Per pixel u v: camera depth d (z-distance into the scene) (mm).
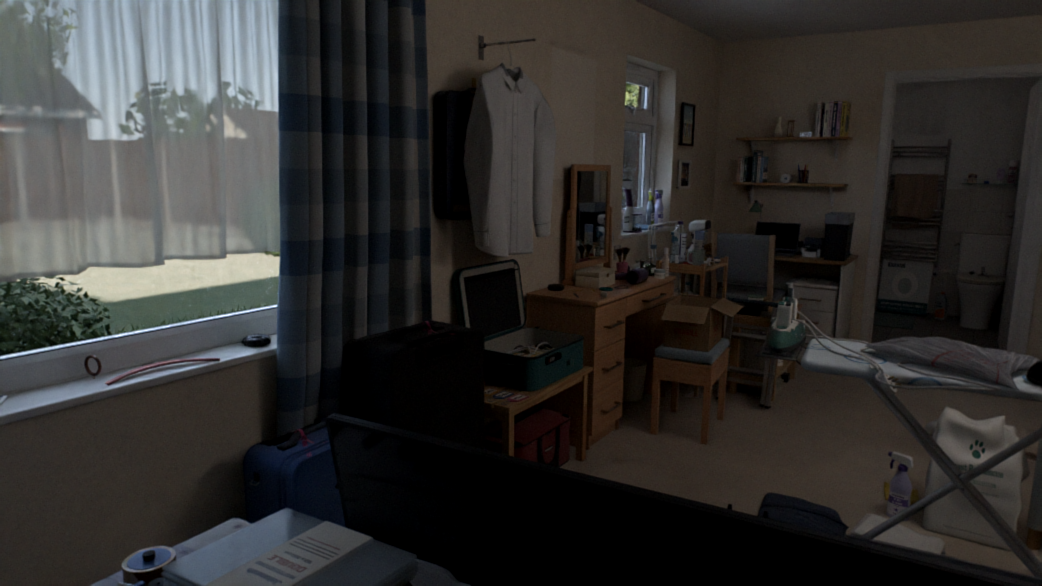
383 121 2357
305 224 2144
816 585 1052
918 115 6571
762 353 2183
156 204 1877
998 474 2537
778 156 5413
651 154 4934
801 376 4634
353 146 2283
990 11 4340
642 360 4173
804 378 4590
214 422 2096
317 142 2132
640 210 4898
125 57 1794
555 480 1239
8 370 1743
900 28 4850
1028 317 4660
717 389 4279
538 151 3128
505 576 1385
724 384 3765
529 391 2850
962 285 6040
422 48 2539
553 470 1271
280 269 2157
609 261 4050
